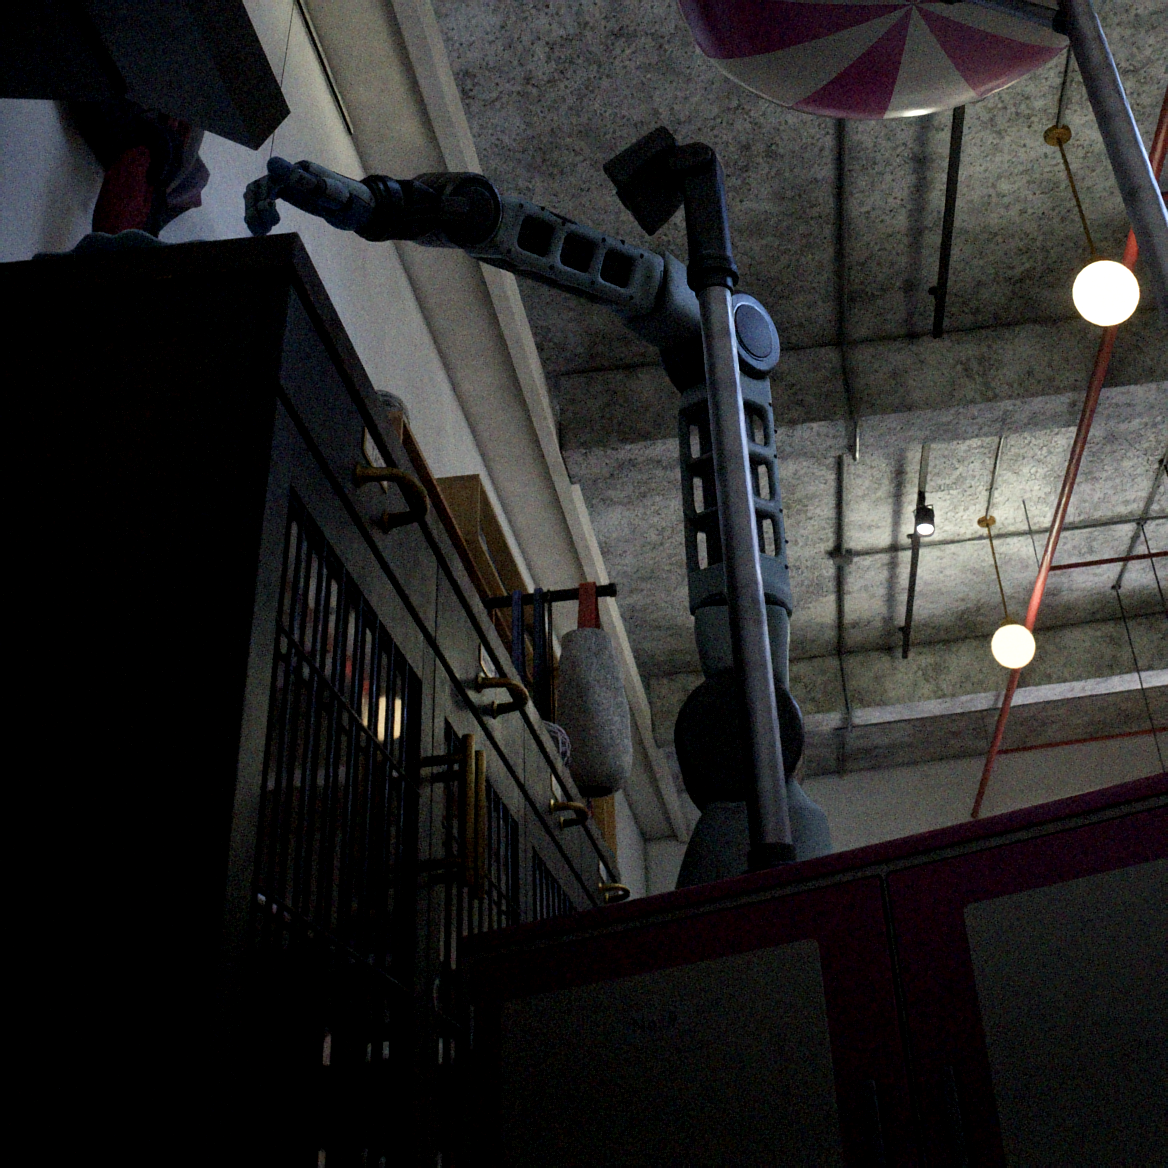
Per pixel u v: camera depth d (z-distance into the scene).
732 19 1.863
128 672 0.861
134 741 0.834
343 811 1.033
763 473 6.605
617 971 1.053
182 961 0.756
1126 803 0.968
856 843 10.040
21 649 0.872
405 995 1.130
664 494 6.661
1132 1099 0.861
